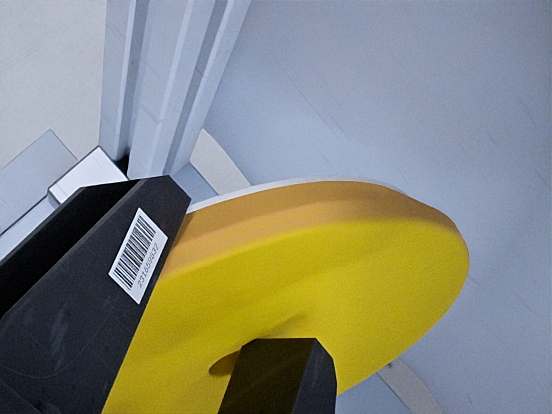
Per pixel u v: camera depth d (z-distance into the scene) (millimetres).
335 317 362
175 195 307
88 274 280
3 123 1576
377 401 708
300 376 334
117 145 673
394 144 494
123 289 288
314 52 507
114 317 284
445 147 448
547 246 424
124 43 500
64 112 1586
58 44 1614
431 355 657
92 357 276
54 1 1633
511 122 388
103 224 287
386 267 345
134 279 290
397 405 708
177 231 305
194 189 740
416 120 459
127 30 483
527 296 478
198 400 378
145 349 333
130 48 505
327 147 571
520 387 568
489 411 627
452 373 650
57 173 740
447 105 426
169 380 357
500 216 438
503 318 521
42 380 264
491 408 622
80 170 702
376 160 523
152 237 298
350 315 365
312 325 361
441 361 651
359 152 537
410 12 407
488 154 417
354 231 318
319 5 471
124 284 288
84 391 273
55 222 305
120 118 616
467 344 591
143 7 466
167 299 312
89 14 1630
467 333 576
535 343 516
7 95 1588
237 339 350
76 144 1574
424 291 370
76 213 311
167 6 417
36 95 1591
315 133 573
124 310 287
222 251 304
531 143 384
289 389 333
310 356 337
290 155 631
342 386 415
